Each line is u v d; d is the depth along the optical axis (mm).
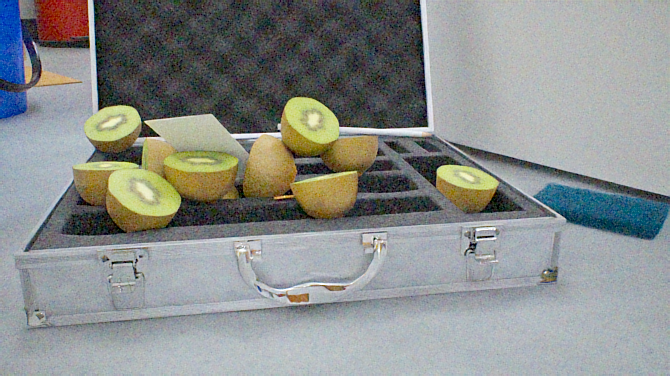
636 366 387
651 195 712
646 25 655
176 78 727
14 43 1116
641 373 380
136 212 443
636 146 688
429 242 463
